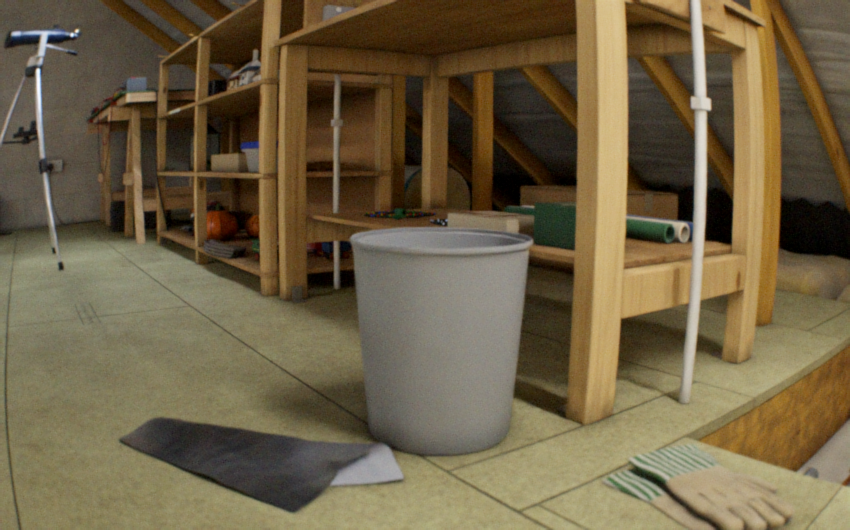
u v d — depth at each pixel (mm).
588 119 972
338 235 2002
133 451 878
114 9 4163
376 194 2189
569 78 2661
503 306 910
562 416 1075
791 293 2079
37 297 1886
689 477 778
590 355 1015
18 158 4098
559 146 3259
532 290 2124
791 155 2231
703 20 1042
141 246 3126
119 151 4637
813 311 1798
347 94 2318
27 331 1471
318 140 2594
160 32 4442
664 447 935
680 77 2244
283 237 1906
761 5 1492
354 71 1963
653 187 3127
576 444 962
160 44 4463
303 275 1951
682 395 1110
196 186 2525
